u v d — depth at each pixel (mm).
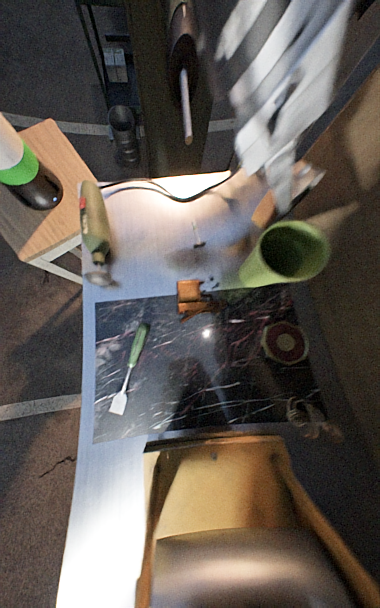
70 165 498
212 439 290
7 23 1550
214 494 272
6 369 1143
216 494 272
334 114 338
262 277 262
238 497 272
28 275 1250
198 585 206
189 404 299
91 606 268
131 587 269
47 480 1049
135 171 1404
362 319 265
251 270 275
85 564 272
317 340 322
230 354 314
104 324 322
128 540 275
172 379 306
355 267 266
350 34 1424
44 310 1208
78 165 499
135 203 370
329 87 134
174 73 648
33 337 1176
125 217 364
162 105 871
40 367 1144
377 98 255
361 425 295
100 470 286
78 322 1194
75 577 271
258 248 234
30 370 1141
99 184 376
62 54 1536
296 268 267
